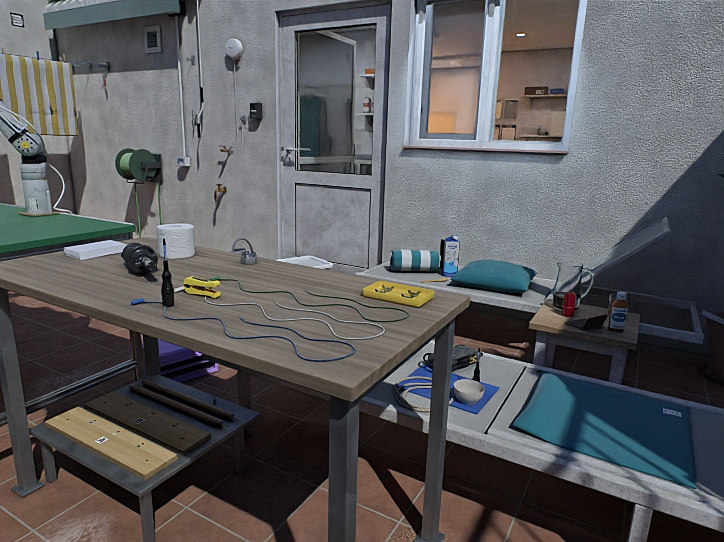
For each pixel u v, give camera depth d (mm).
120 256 1595
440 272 3236
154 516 1519
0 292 1448
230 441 1905
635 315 2195
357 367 865
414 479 1722
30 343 2728
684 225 2776
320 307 1168
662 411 1576
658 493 1210
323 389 828
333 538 930
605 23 2771
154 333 1031
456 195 3403
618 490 1251
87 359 2556
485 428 1489
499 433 1426
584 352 2834
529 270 3004
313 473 1737
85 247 1601
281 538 1450
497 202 3272
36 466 1729
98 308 1119
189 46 4348
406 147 3483
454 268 3124
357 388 811
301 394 2272
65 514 1516
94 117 5207
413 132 3543
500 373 1830
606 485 1263
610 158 2892
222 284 1326
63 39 5205
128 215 5250
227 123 4306
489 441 1405
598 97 2861
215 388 2302
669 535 1506
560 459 1330
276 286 1323
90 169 5422
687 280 2821
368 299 1238
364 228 3896
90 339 2805
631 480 1255
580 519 1560
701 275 2783
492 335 3045
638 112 2778
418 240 3615
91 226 1905
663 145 2750
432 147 3387
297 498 1614
